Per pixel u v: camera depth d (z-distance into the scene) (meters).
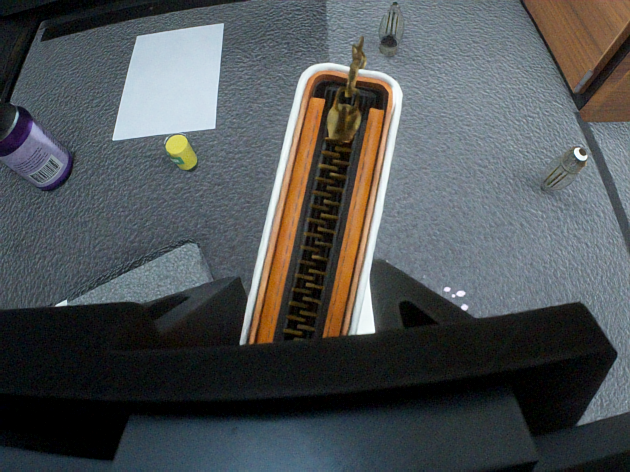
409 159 0.456
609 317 0.379
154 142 0.472
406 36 0.536
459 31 0.541
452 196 0.438
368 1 0.567
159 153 0.466
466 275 0.403
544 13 0.491
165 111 0.489
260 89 0.500
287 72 0.511
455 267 0.406
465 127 0.474
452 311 0.072
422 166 0.453
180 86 0.505
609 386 0.351
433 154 0.459
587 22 0.407
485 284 0.398
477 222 0.425
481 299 0.392
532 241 0.415
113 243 0.422
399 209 0.432
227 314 0.082
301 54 0.523
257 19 0.554
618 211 0.426
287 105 0.489
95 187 0.450
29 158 0.379
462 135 0.469
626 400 0.344
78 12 0.583
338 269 0.077
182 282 0.368
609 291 0.391
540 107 0.487
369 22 0.548
